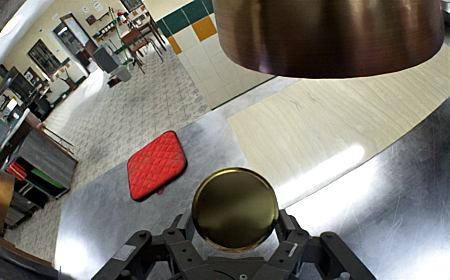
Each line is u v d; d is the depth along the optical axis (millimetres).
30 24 4396
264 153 454
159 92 2930
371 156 341
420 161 285
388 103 384
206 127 591
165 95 2787
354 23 65
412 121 332
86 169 2559
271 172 419
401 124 342
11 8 145
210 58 1574
